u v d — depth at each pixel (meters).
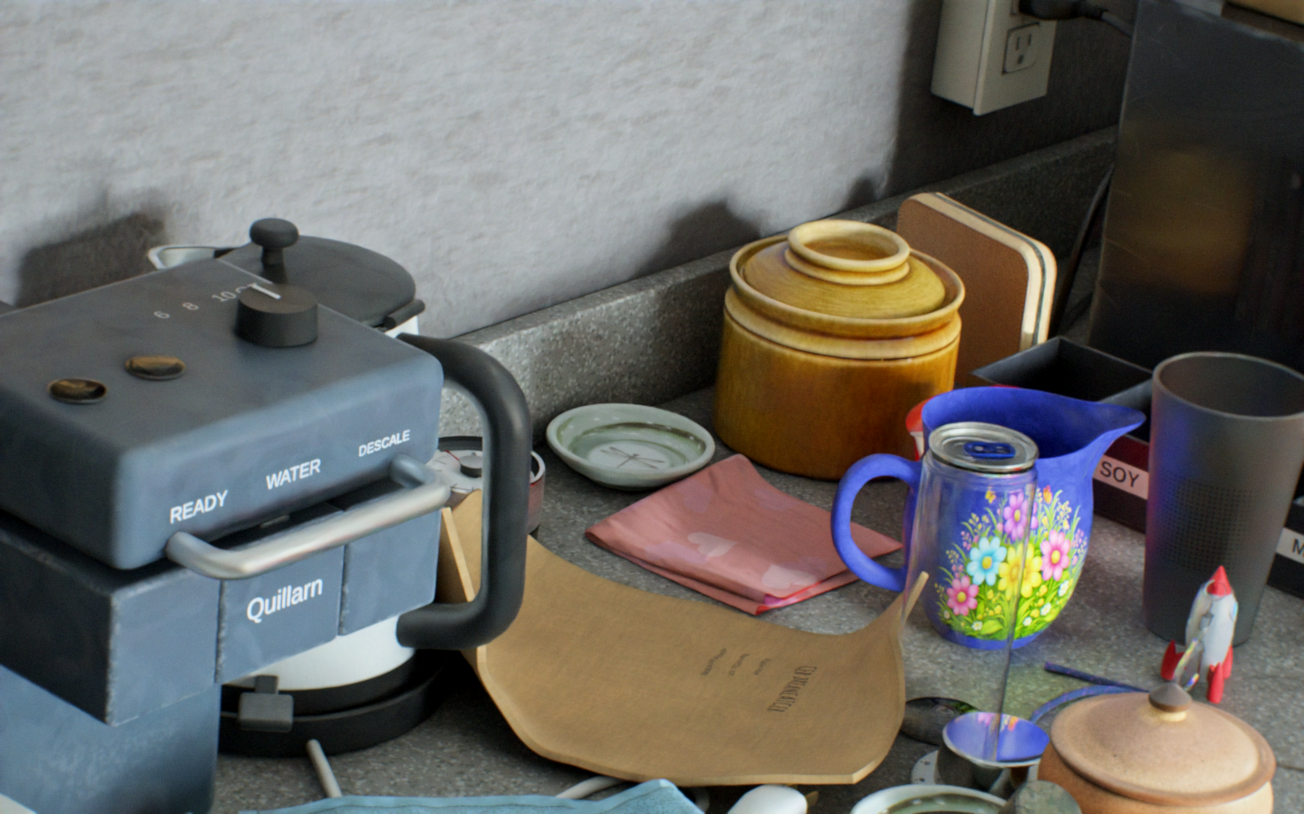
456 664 1.969
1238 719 1.825
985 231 2.336
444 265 2.137
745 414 2.229
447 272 2.141
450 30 2.073
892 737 1.882
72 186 1.899
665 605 2.044
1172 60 2.249
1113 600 2.115
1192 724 1.783
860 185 2.419
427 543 1.589
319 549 1.485
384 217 2.084
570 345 2.216
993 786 1.866
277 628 1.535
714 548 2.116
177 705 1.691
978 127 2.498
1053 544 2.003
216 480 1.477
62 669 1.490
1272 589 2.149
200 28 1.929
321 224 2.048
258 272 1.839
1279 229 2.228
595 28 2.166
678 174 2.271
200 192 1.969
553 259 2.209
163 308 1.576
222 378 1.516
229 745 1.856
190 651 1.500
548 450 2.226
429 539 1.589
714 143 2.287
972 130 2.494
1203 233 2.264
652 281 2.269
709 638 2.012
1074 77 2.566
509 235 2.171
